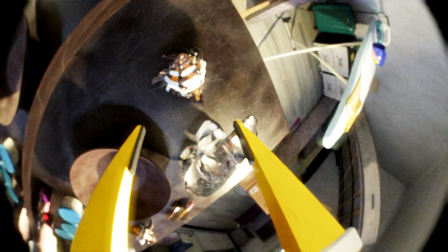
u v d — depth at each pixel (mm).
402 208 792
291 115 1746
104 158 178
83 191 141
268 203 51
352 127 1384
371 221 655
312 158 2156
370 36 388
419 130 652
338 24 983
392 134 1248
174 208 287
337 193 2163
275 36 1141
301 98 1715
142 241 208
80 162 131
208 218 1894
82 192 138
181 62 131
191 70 138
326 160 2757
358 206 924
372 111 1499
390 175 1514
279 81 1396
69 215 124
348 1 763
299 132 1810
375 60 445
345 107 399
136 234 221
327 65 709
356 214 896
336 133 443
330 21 1041
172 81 143
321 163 2619
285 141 1933
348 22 858
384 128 1386
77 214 136
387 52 758
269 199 51
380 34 445
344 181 1785
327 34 1321
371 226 621
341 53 1126
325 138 439
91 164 160
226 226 2355
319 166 2606
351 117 470
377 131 1570
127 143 61
